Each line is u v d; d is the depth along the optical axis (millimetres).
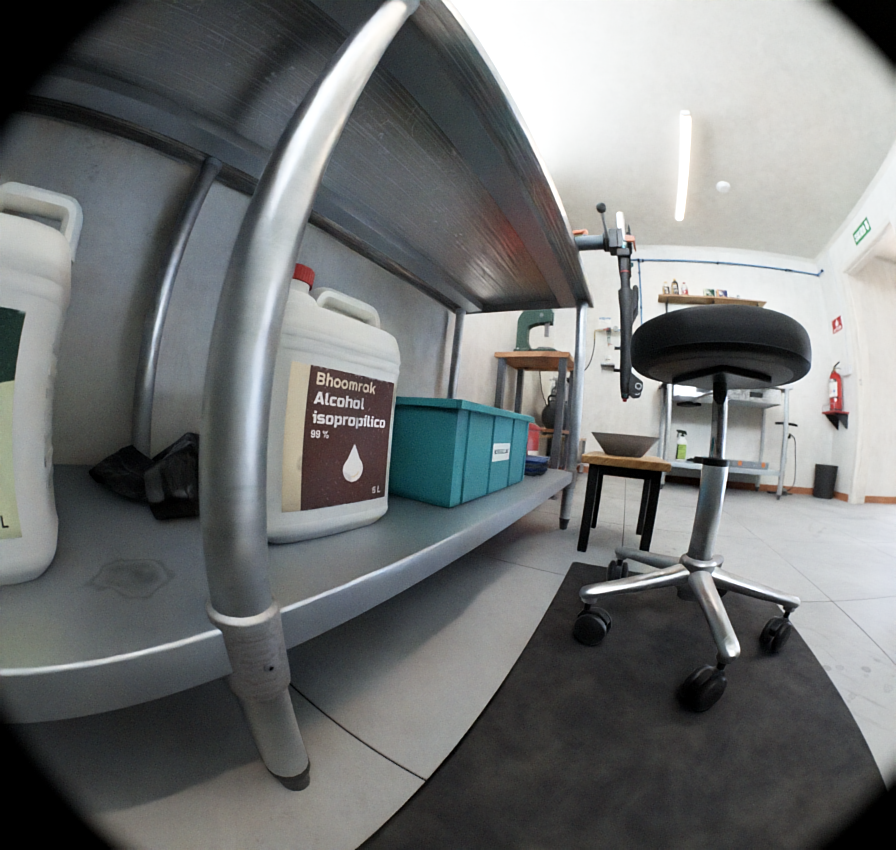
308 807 124
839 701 128
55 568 86
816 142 693
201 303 519
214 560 131
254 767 147
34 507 73
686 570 441
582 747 227
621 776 176
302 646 367
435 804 156
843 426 1621
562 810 145
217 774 117
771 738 146
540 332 2713
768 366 338
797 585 509
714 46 518
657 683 318
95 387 336
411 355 1203
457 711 295
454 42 245
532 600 600
